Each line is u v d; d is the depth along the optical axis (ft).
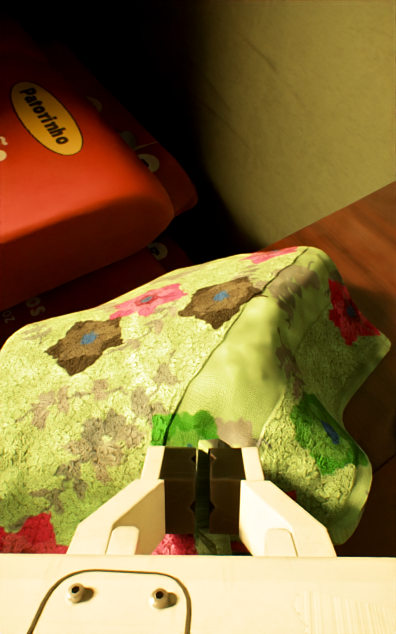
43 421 0.479
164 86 2.719
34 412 0.488
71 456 0.458
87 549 0.259
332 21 1.437
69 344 0.585
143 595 0.203
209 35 2.059
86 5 3.186
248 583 0.210
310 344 0.592
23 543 0.442
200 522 0.357
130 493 0.314
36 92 2.075
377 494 0.555
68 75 2.954
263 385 0.456
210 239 3.266
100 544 0.263
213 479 0.336
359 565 0.225
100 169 1.752
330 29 1.459
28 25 4.941
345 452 0.463
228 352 0.479
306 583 0.211
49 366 0.548
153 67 2.725
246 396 0.447
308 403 0.485
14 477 0.446
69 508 0.464
